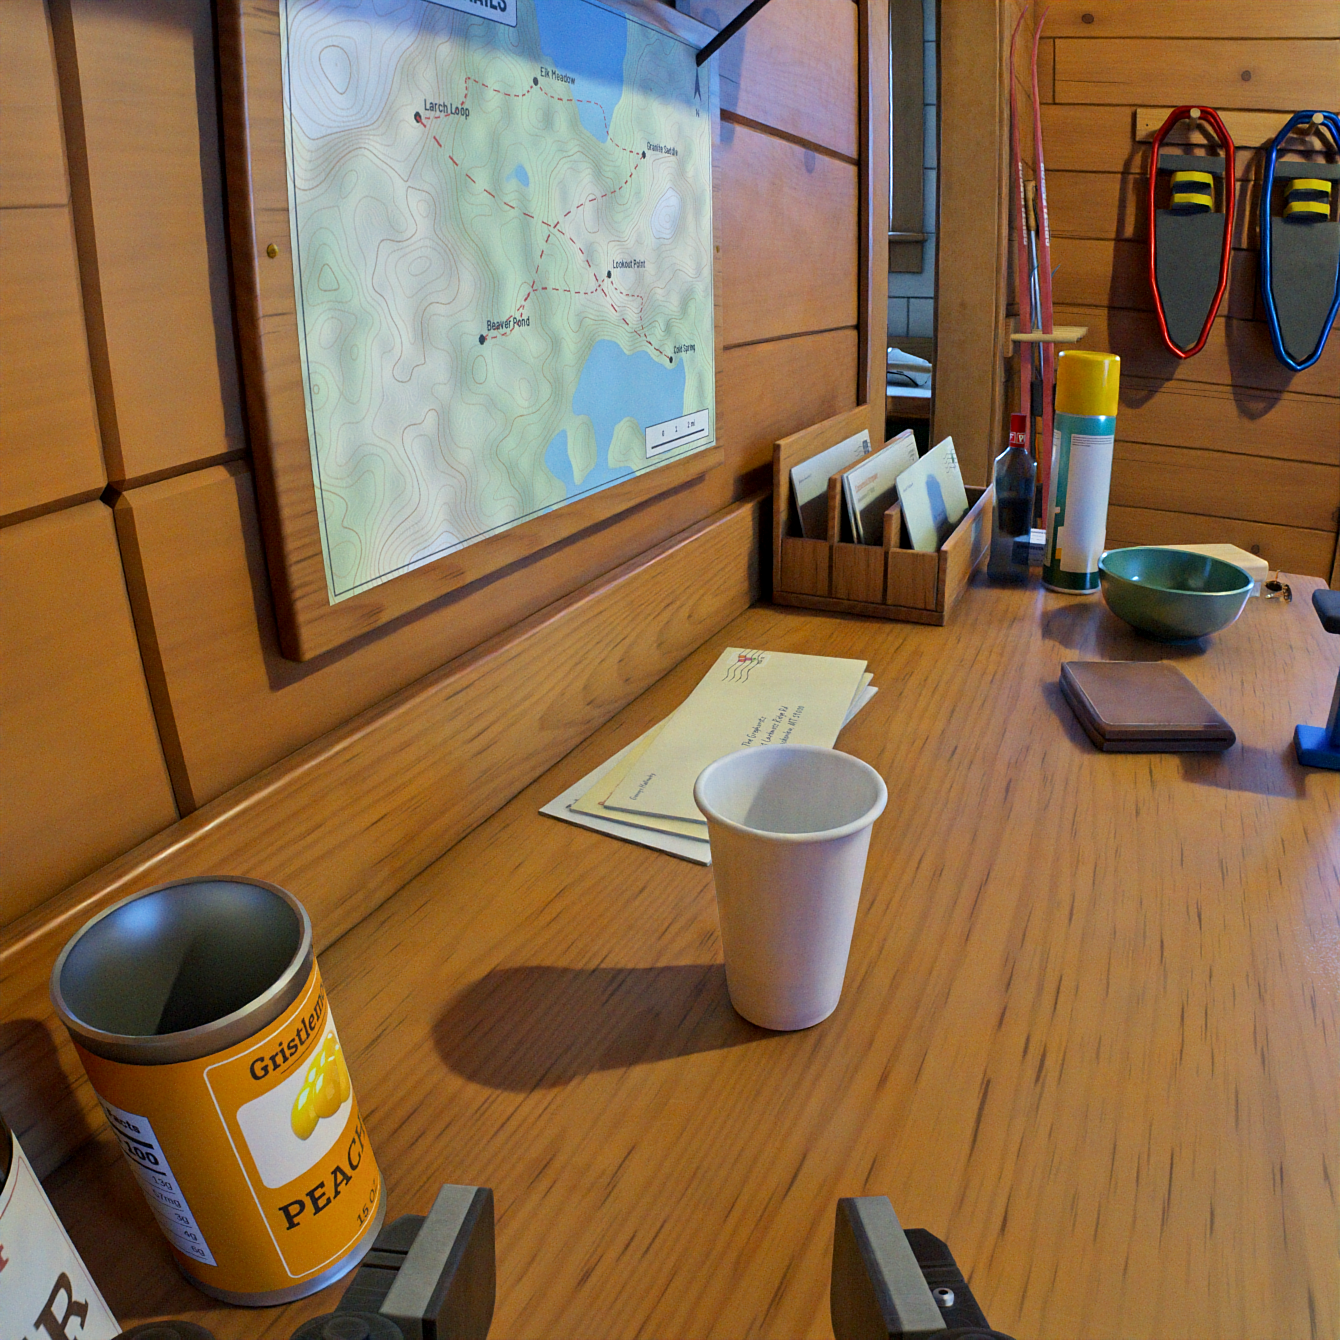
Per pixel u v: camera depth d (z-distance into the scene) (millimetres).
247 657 378
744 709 637
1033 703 651
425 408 434
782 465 806
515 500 511
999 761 576
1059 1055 350
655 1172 307
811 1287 263
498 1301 258
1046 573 881
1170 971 390
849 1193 297
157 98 291
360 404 396
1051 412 2212
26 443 275
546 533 543
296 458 368
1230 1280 250
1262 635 762
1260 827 491
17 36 243
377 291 392
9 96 245
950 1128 320
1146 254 2423
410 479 433
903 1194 295
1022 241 2095
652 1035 371
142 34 279
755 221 787
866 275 1065
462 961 414
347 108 354
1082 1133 312
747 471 843
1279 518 2502
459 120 416
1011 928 427
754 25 727
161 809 346
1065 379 811
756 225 790
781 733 604
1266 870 453
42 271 268
